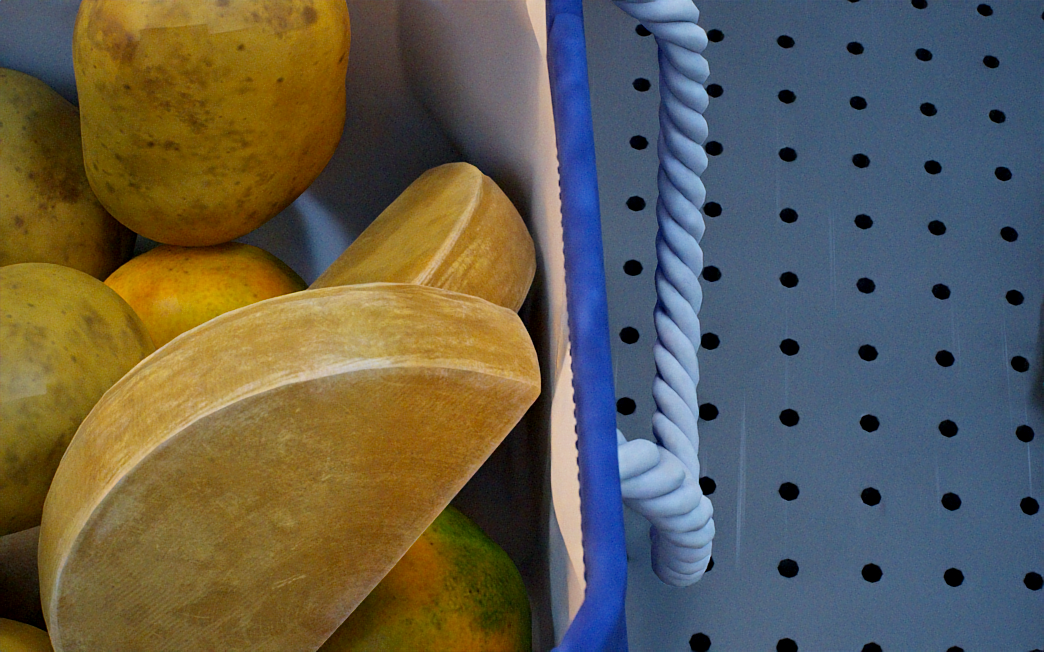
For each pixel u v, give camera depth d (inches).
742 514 20.88
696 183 17.36
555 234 16.23
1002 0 25.31
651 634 20.07
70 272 17.13
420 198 18.67
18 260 18.93
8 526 16.09
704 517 13.62
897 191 23.41
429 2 19.24
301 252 22.54
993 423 21.58
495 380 14.27
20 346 15.86
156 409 13.93
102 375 16.35
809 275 22.67
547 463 17.94
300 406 13.90
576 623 10.10
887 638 20.07
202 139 17.43
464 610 16.29
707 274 22.88
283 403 13.84
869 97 24.24
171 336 18.36
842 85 24.34
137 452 13.87
